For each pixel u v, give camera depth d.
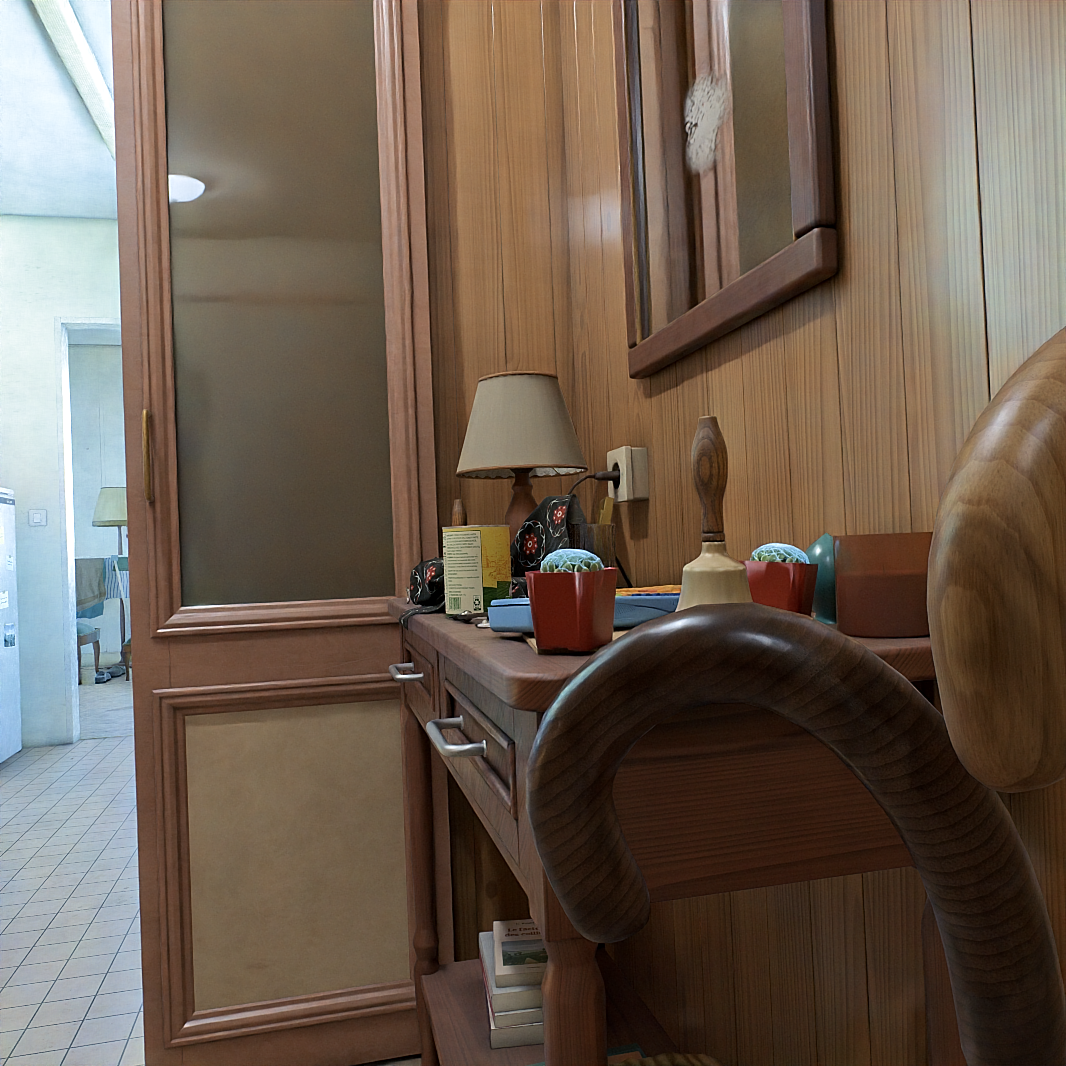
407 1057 1.542
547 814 0.233
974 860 0.193
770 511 0.980
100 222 4.485
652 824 0.579
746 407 1.026
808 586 0.697
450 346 1.632
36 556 4.373
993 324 0.652
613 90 1.424
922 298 0.726
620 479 1.344
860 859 0.614
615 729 0.220
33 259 4.408
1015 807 0.647
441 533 1.618
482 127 1.658
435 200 1.633
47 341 4.412
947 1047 0.624
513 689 0.541
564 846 0.234
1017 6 0.620
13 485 4.358
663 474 1.277
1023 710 0.146
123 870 2.541
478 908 1.615
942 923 0.205
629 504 1.419
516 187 1.670
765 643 0.201
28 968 1.944
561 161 1.692
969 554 0.149
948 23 0.686
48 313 4.417
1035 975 0.197
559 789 0.230
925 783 0.193
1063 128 0.586
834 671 0.196
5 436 4.356
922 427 0.731
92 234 4.474
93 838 2.850
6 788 3.545
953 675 0.153
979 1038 0.206
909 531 0.752
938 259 0.706
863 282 0.802
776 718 0.602
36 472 4.384
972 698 0.151
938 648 0.157
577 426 1.681
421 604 1.218
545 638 0.617
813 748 0.608
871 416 0.798
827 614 0.758
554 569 0.615
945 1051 0.625
